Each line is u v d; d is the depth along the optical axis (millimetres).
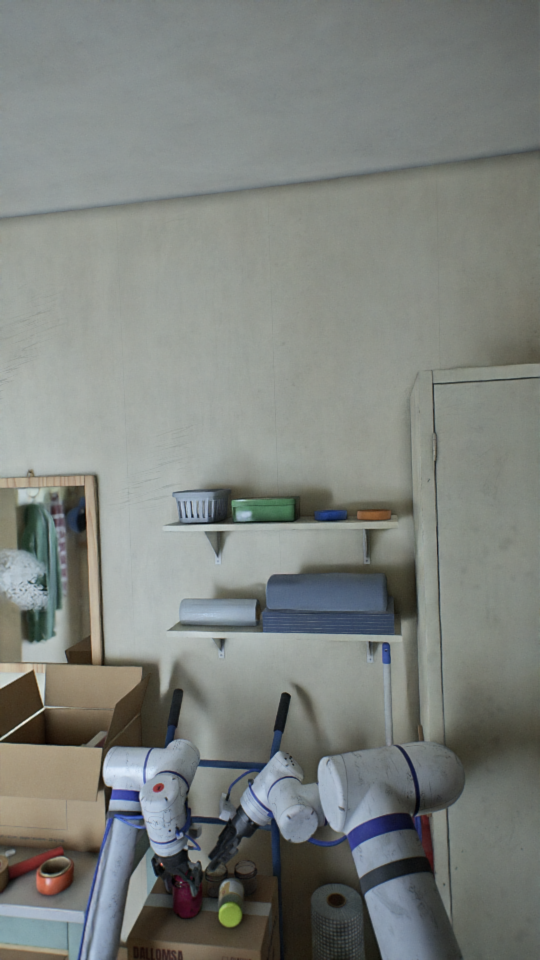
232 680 2107
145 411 2140
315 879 2071
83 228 2164
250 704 2097
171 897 1760
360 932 1907
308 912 2079
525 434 1347
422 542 1423
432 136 1765
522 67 1481
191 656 2133
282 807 1573
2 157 1804
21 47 1353
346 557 2020
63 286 2185
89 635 2191
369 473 1998
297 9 1265
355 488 2008
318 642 2046
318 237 2008
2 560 2248
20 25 1289
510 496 1357
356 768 1099
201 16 1275
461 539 1379
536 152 1876
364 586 1754
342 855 2051
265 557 2073
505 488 1358
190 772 1668
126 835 1614
